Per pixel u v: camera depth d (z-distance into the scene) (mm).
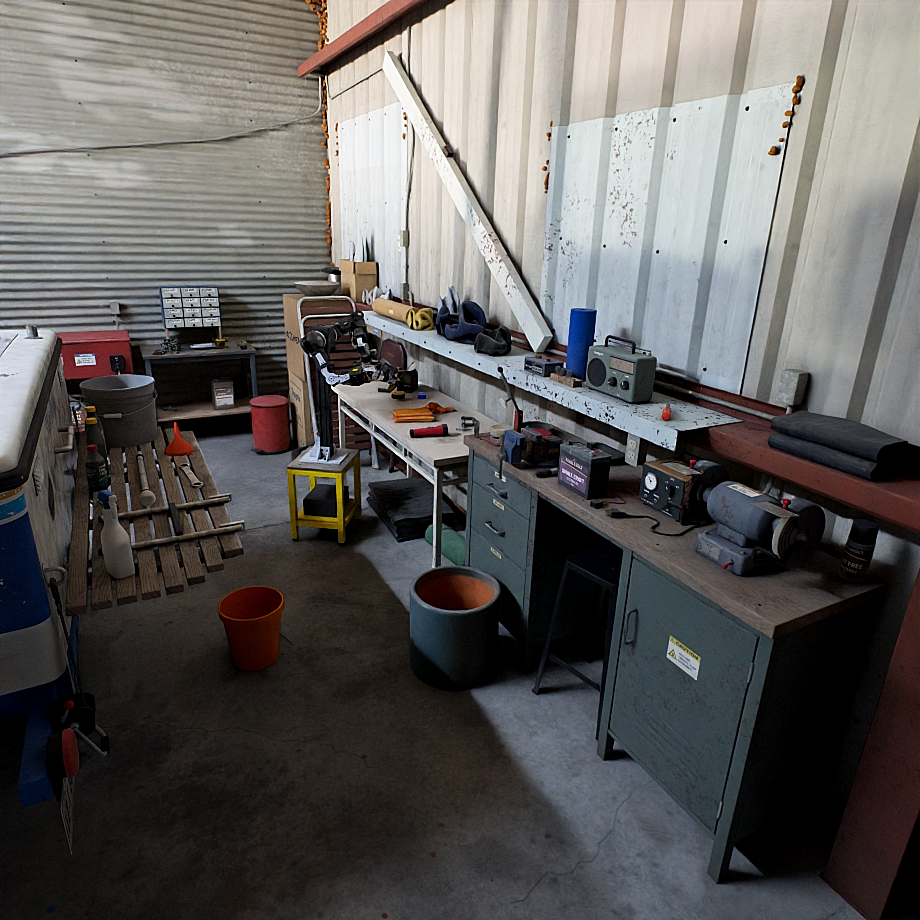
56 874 1838
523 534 2573
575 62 2659
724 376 2203
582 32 2598
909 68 1599
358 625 3015
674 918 1777
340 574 3443
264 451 5132
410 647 2704
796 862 1947
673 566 1822
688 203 2240
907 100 1611
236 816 2034
